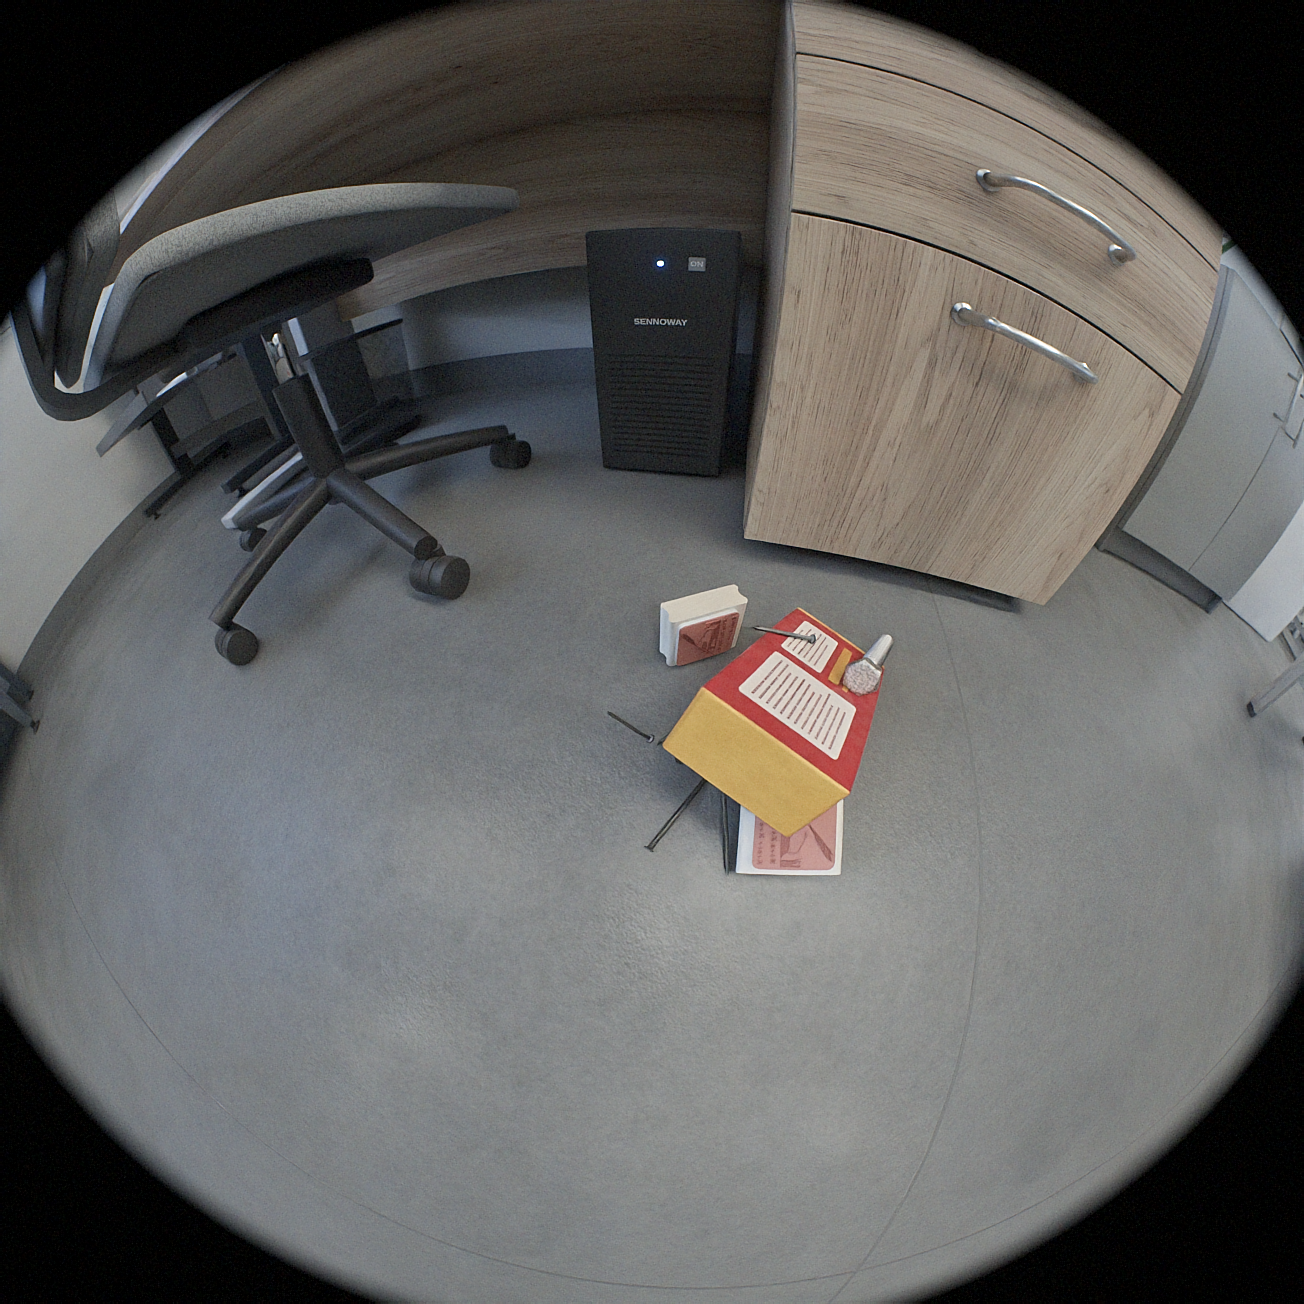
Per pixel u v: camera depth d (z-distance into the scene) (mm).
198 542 592
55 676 361
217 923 194
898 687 348
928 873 247
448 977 210
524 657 373
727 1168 115
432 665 369
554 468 588
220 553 541
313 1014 169
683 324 363
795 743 192
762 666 236
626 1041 189
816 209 136
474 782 302
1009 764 294
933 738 316
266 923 208
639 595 417
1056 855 234
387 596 428
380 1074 149
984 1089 117
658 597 415
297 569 476
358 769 303
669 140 260
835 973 211
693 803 293
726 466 585
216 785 278
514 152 277
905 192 99
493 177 328
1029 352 167
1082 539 283
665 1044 187
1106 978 141
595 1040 189
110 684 351
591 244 282
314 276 189
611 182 355
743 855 244
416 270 511
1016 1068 119
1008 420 226
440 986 205
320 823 271
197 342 130
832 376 255
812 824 236
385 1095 136
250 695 346
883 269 163
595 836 279
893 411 264
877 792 291
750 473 414
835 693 243
